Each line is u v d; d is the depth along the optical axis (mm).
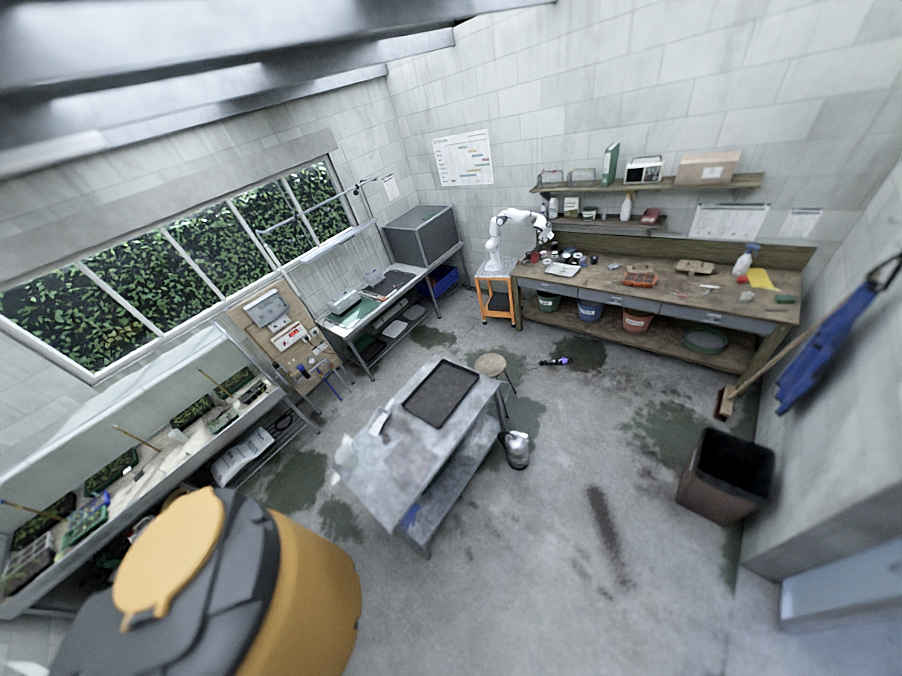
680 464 2254
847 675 1426
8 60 684
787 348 1919
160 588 1327
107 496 2332
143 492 2304
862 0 1500
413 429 2110
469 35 2682
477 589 2004
